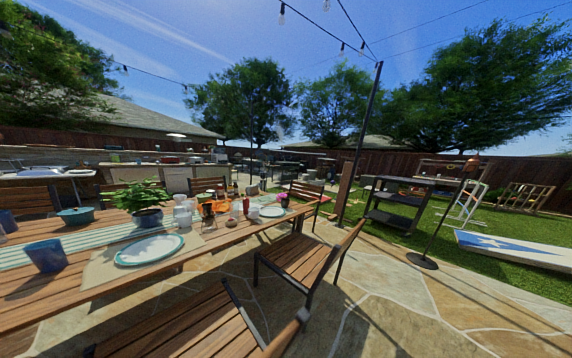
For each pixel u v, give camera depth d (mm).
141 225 869
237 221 1066
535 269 1607
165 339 569
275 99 11896
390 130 20200
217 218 1093
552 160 3833
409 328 965
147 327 603
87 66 12960
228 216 1138
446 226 2565
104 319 911
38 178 2219
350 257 1621
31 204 1204
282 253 1103
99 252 678
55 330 844
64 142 5492
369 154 6660
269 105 13281
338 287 1237
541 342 933
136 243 738
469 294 1248
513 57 6138
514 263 1687
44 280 530
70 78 5402
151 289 1120
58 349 768
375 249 1794
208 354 534
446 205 3852
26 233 785
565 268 1444
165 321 627
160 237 801
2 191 1124
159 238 795
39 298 469
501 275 1473
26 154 2299
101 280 540
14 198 1157
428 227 2460
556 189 3888
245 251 1613
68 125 6344
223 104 12435
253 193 1792
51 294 483
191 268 1340
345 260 1569
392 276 1391
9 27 4952
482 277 1448
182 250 725
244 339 583
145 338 568
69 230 835
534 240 2244
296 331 365
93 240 761
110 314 939
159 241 779
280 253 1101
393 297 1177
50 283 520
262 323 942
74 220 870
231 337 587
